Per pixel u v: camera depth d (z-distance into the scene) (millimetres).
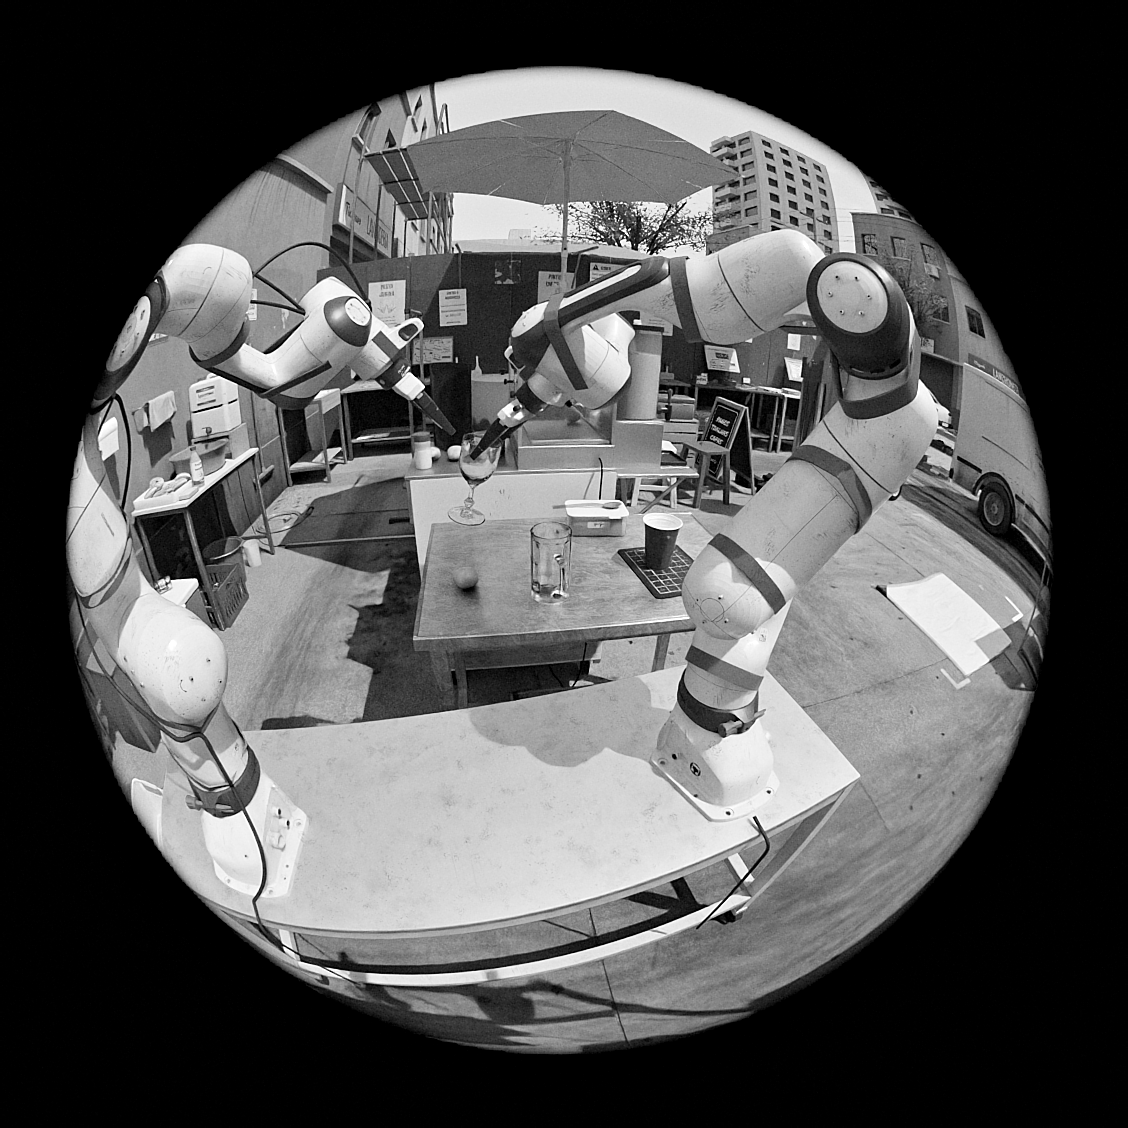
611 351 600
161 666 286
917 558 2917
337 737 682
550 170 2109
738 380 5485
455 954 853
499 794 617
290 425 3901
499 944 897
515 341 571
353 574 2529
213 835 386
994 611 2214
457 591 1019
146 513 1574
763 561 441
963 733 1371
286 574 2498
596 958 728
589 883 493
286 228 2903
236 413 2183
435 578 1065
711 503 3656
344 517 3248
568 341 557
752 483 3829
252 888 388
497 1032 604
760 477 4102
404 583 2463
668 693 812
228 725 430
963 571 2746
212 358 389
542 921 971
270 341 3211
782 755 669
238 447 2236
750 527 459
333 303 507
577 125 1362
